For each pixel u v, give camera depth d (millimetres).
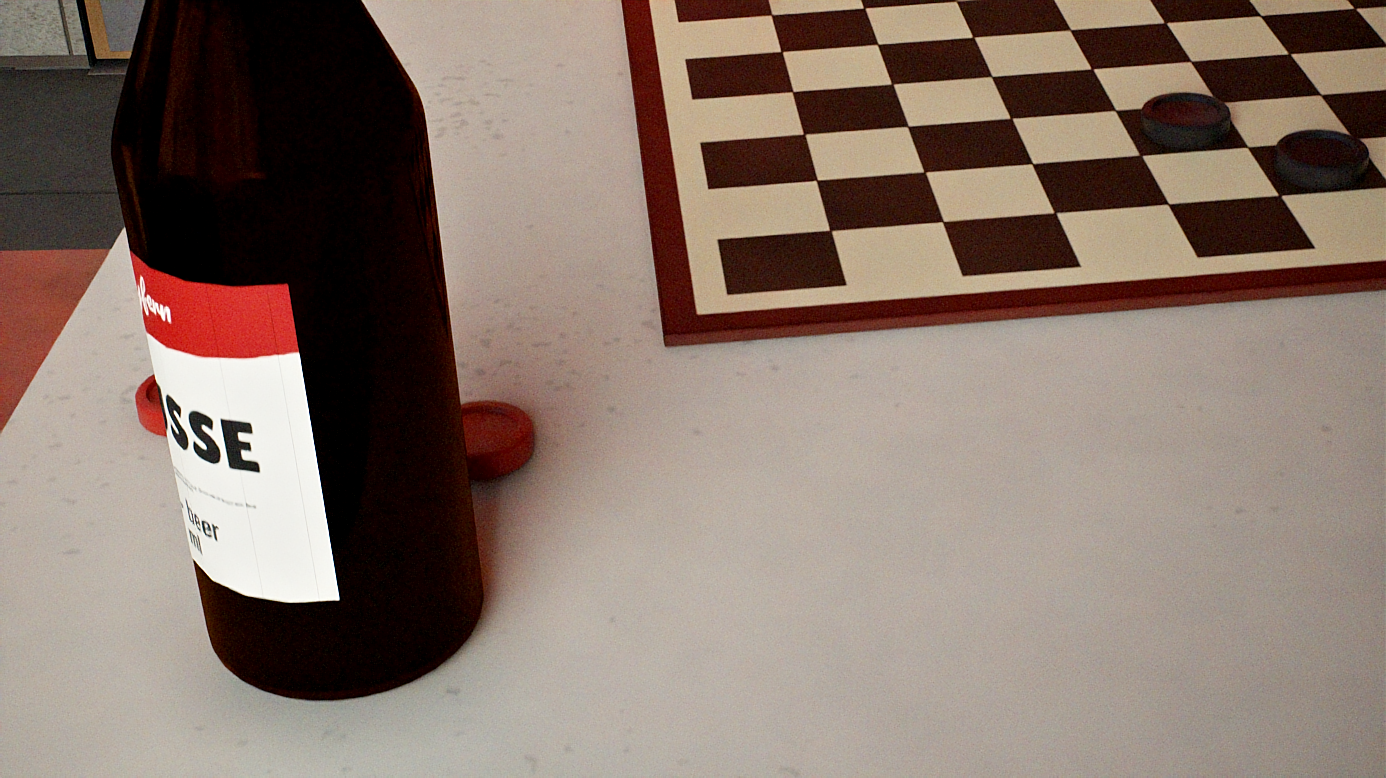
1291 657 483
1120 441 557
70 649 507
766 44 769
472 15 816
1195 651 486
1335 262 620
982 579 512
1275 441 554
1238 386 576
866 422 570
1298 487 536
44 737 481
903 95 727
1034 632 494
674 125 717
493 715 480
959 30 770
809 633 498
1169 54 744
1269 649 485
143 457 574
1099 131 697
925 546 524
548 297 634
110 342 625
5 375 981
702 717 476
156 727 482
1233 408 567
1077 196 661
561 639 501
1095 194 661
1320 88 716
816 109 722
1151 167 675
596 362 602
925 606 504
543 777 462
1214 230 639
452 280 646
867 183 675
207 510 465
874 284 622
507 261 654
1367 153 660
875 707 476
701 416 577
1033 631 495
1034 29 768
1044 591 507
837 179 678
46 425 589
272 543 460
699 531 533
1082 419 567
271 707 486
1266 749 458
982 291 616
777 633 499
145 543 541
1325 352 588
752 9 796
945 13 784
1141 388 578
